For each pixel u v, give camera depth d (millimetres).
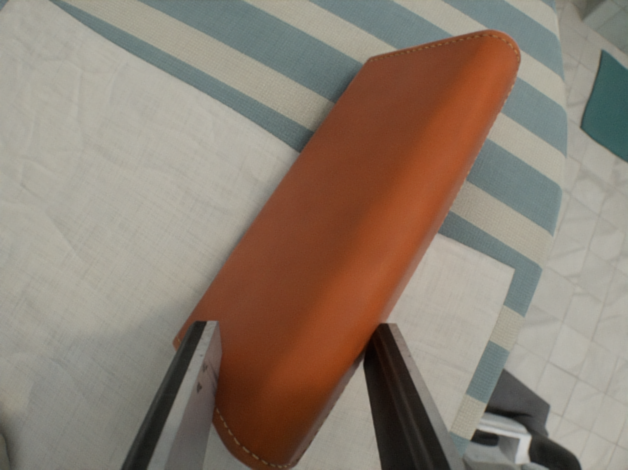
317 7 180
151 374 146
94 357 144
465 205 174
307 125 170
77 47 161
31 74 156
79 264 148
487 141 181
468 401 161
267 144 165
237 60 171
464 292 167
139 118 160
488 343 166
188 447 72
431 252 168
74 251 149
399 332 103
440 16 189
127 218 153
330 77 175
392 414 79
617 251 1181
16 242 146
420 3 189
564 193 1183
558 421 1067
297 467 148
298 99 171
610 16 1225
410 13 187
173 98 163
